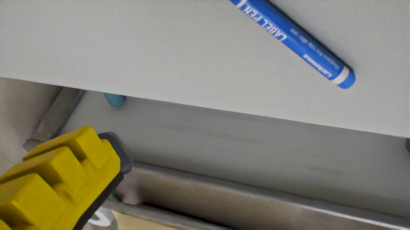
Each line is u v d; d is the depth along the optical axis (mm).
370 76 299
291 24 280
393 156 439
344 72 291
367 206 416
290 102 345
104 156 135
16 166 134
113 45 366
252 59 324
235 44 318
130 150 511
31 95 585
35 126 598
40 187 116
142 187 508
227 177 464
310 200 420
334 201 425
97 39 367
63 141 132
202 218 516
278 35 280
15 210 111
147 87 394
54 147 134
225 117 509
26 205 112
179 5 308
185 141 501
